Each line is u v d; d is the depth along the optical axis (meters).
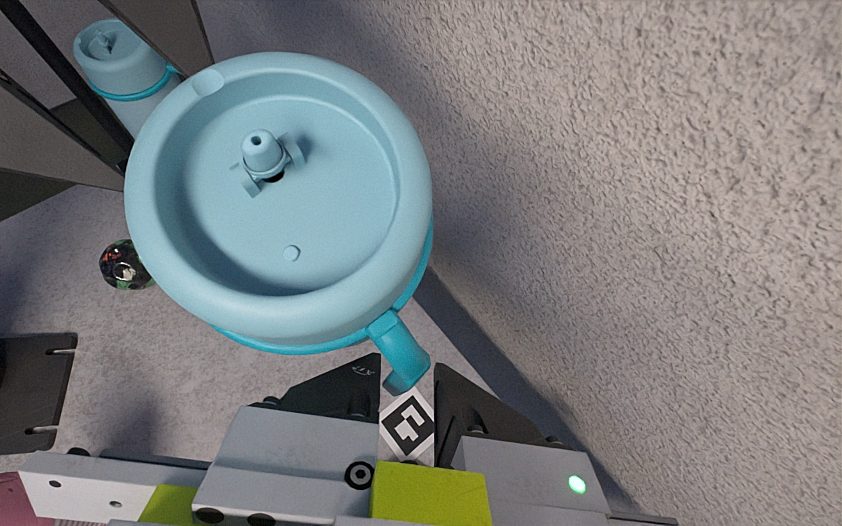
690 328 0.343
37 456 0.108
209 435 0.471
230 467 0.105
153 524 0.092
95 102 0.473
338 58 0.571
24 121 0.118
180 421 0.474
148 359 0.497
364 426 0.126
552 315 0.509
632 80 0.262
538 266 0.471
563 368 0.568
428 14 0.377
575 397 0.590
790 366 0.289
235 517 0.099
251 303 0.083
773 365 0.300
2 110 0.115
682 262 0.311
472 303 0.697
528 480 0.121
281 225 0.095
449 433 0.149
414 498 0.098
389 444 0.482
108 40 0.377
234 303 0.082
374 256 0.087
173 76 0.414
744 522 0.438
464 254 0.611
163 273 0.082
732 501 0.434
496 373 0.808
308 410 0.130
